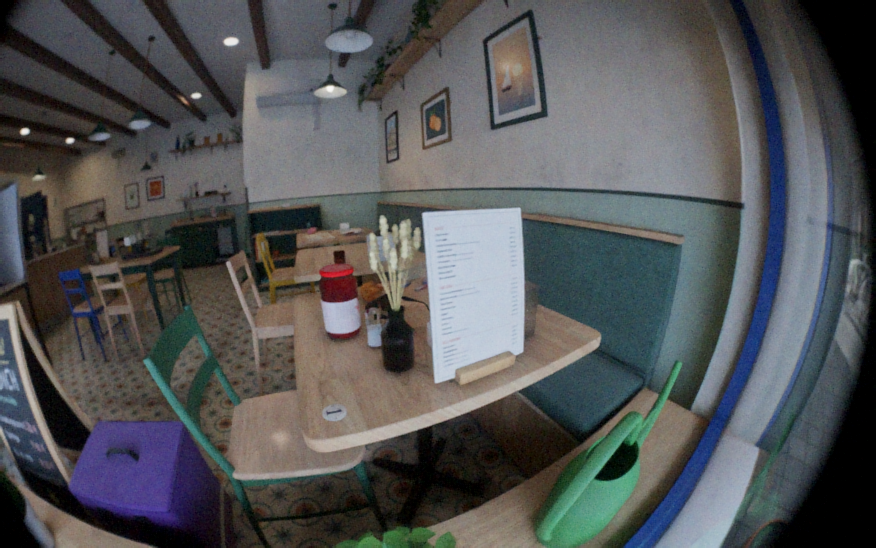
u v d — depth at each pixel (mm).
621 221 901
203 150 4599
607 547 249
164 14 1237
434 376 521
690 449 374
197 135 4481
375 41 2920
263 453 590
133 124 1759
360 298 951
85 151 3296
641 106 715
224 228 5053
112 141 3619
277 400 821
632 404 627
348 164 3673
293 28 2346
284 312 1557
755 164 308
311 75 3245
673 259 660
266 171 3303
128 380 1281
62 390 395
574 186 1099
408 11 2283
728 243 495
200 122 4447
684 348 649
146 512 290
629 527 269
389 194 3526
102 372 1250
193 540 350
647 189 773
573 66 944
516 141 1396
